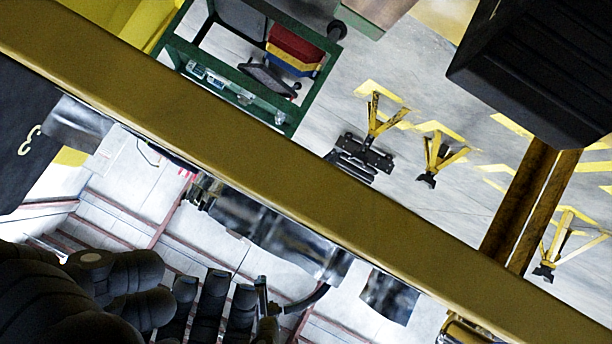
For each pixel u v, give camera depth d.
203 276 22.715
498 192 3.064
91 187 22.057
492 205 3.450
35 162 0.439
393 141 3.274
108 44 0.193
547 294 0.221
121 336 0.103
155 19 2.468
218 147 0.198
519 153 2.273
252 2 1.881
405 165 3.736
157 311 0.206
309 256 0.352
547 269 2.757
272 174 0.201
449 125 2.426
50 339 0.097
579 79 0.484
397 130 2.987
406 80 2.187
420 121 2.604
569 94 0.499
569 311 0.222
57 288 0.116
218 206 0.366
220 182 0.590
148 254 0.197
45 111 0.406
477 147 2.505
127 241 22.202
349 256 0.378
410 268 0.210
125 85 0.193
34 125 0.402
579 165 2.038
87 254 0.187
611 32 0.441
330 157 3.829
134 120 0.193
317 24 2.131
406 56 1.958
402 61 2.022
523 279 0.219
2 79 0.328
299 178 0.203
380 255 0.207
